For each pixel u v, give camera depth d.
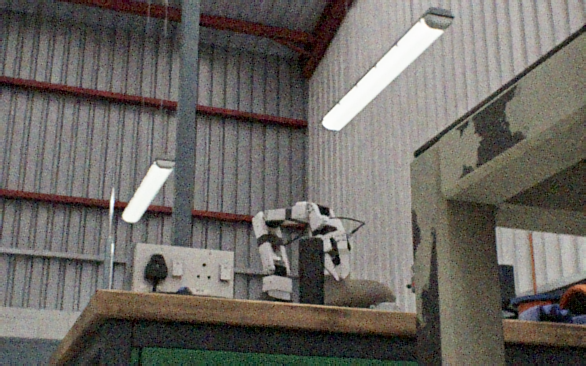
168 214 10.017
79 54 10.333
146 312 1.333
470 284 0.319
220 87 10.810
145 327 1.344
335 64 10.381
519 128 0.281
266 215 1.814
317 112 10.779
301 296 1.602
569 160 0.287
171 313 1.345
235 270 10.051
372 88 5.359
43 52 10.152
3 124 9.736
